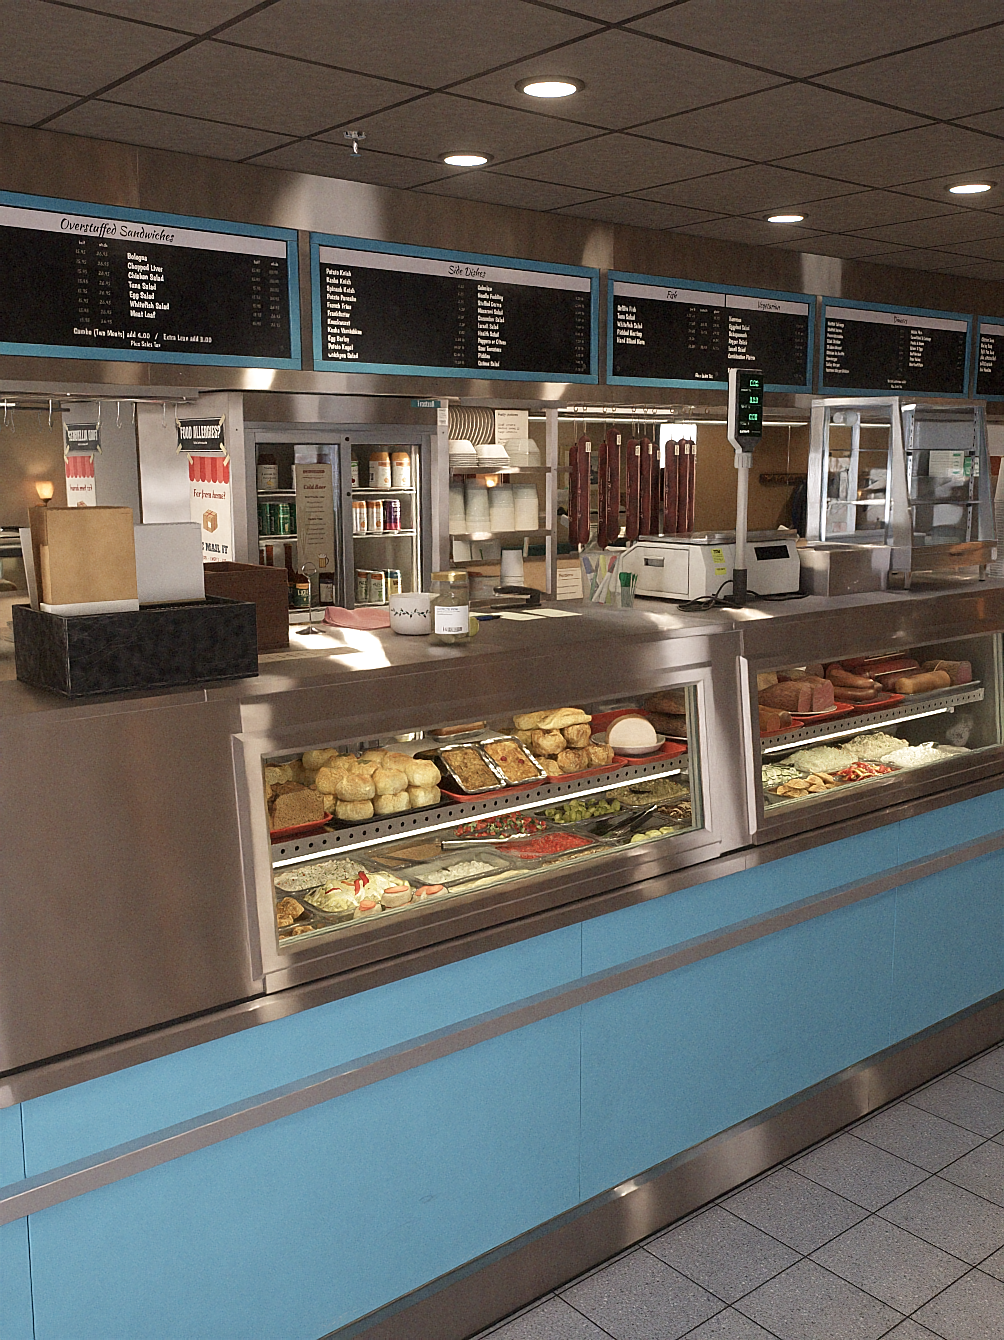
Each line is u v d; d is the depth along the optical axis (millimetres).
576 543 5132
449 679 2550
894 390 6150
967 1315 2780
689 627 2958
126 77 3002
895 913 3632
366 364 4228
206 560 4259
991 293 6574
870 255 5679
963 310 6432
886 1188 3249
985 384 6667
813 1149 3427
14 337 3507
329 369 4141
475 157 3739
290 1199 2401
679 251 5094
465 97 3156
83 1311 2157
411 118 3351
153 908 2164
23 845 2023
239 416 4060
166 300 3769
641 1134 3035
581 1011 2848
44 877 2046
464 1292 2678
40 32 2691
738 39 2727
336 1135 2451
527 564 5840
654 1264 2944
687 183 4155
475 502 4769
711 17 2591
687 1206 3129
